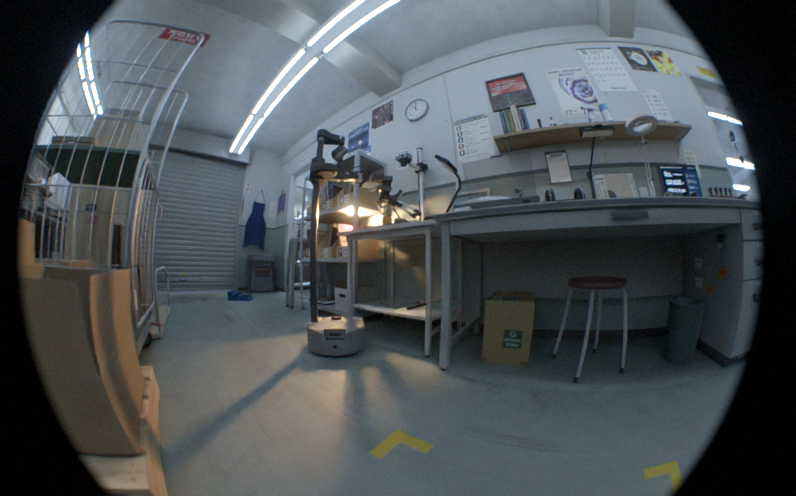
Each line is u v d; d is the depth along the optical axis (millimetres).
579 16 609
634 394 333
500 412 545
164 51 711
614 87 711
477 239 1126
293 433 458
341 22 1020
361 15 968
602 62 707
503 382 735
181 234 2315
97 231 477
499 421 500
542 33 978
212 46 1025
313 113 2641
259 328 1408
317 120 2826
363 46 1479
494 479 280
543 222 671
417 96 1844
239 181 3111
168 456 173
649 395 273
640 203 406
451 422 538
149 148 1678
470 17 1095
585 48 764
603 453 202
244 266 3237
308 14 956
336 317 1282
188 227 2412
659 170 554
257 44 1244
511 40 1186
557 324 1101
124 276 279
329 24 1022
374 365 988
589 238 960
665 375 291
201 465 213
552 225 649
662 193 567
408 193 1882
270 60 1517
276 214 3698
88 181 314
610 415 318
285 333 1375
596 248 929
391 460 391
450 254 938
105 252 536
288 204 3394
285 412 552
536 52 1070
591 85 842
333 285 2489
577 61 859
